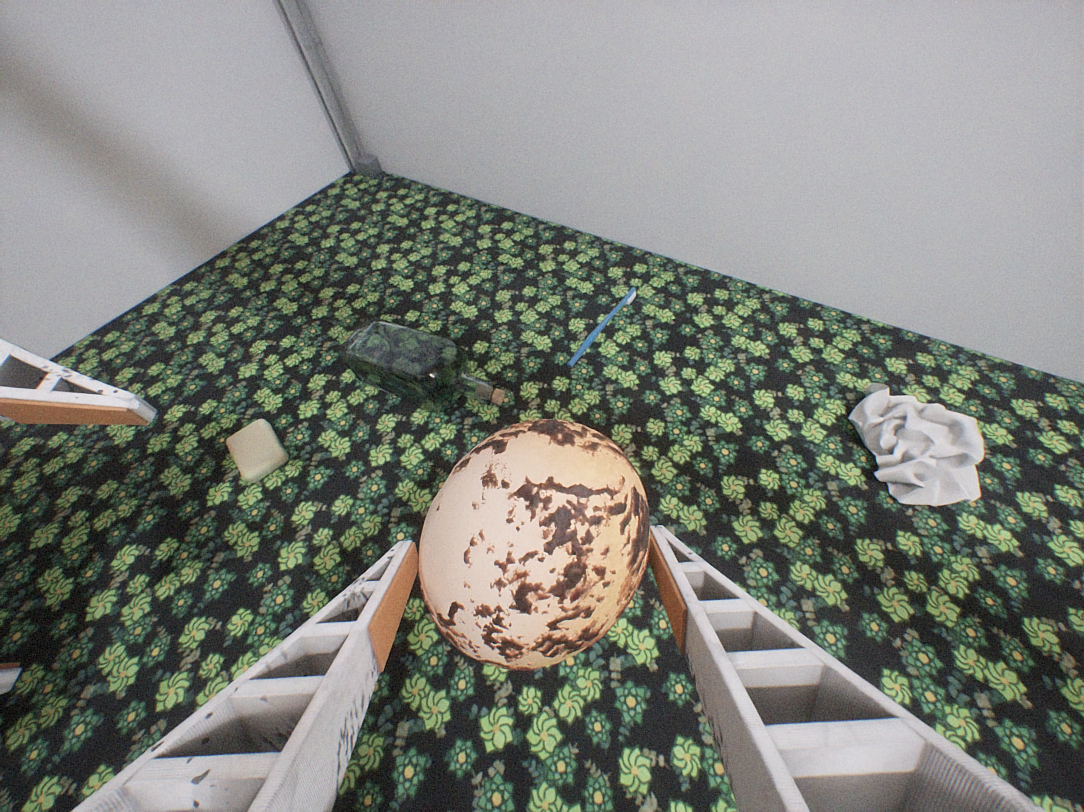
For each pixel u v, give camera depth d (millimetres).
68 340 657
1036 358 527
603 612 93
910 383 535
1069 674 354
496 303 667
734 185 565
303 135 836
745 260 639
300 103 807
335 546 453
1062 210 417
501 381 573
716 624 86
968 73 383
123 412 106
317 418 554
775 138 500
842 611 391
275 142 797
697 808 319
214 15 649
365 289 705
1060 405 505
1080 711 340
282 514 477
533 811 323
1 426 575
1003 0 344
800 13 411
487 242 765
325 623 89
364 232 807
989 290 500
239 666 391
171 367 623
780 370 559
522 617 89
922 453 448
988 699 348
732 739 68
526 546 88
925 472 434
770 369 560
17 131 533
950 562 410
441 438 525
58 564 458
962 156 426
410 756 347
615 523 90
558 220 779
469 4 573
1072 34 338
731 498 460
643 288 669
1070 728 334
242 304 700
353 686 81
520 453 98
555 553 87
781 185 535
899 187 472
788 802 53
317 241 797
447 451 514
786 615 391
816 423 509
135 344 657
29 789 347
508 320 643
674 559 102
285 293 711
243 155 760
